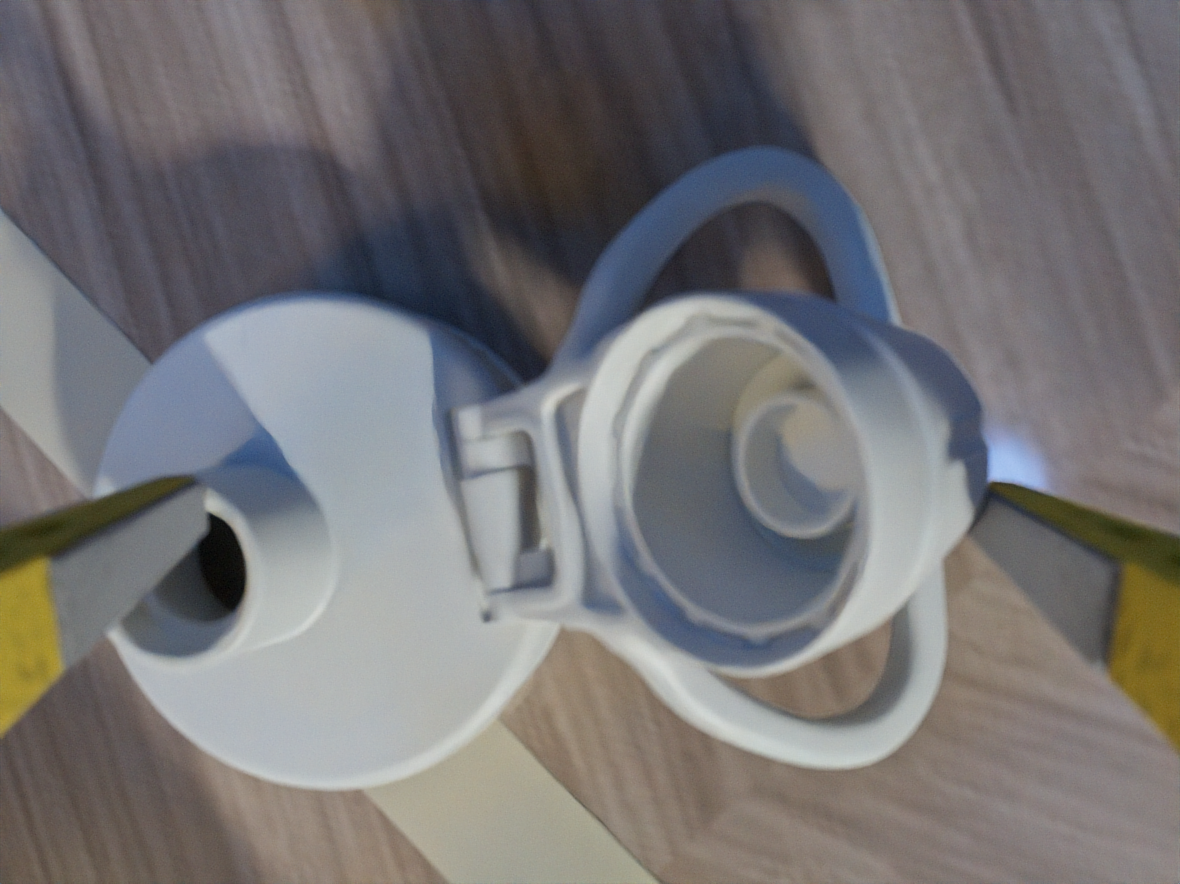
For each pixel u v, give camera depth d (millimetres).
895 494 84
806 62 137
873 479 82
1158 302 130
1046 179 132
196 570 139
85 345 160
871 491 82
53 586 83
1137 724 132
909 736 138
